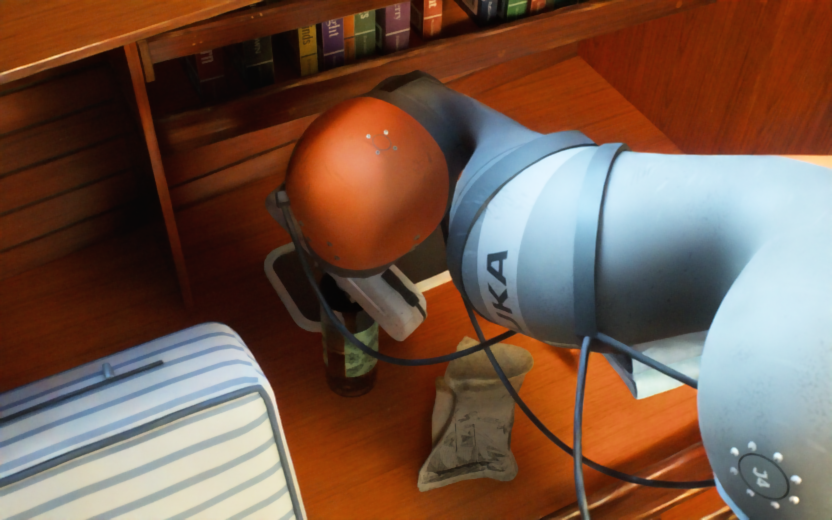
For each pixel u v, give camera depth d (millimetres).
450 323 1203
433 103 731
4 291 1219
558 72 1603
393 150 680
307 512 1010
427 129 718
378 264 757
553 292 554
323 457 1058
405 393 1124
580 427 535
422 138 707
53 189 1210
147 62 937
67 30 594
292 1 990
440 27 1169
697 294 551
